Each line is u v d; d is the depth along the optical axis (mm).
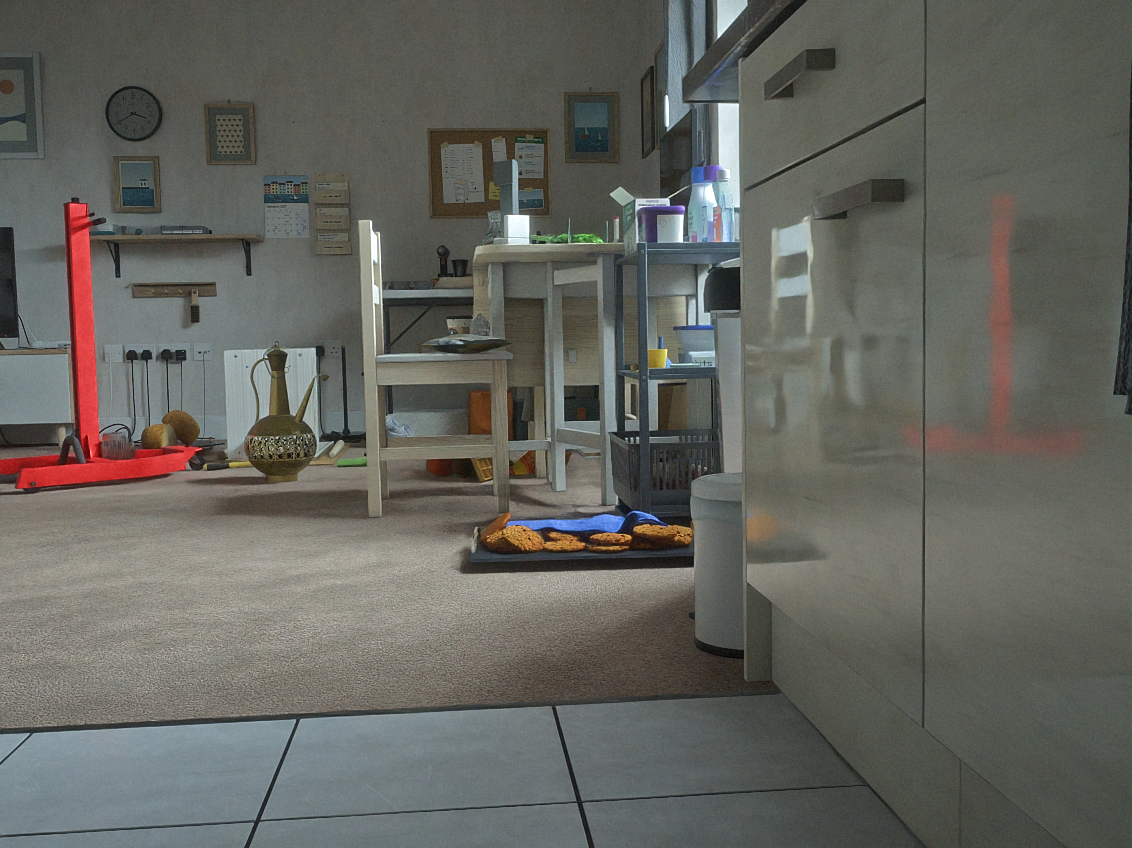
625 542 2479
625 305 3890
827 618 1261
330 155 5836
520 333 3861
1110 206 699
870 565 1124
